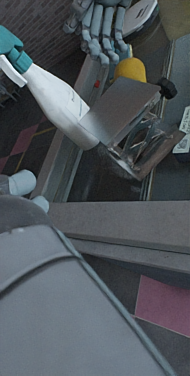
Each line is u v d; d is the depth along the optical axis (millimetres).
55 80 389
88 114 341
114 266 1355
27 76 355
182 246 257
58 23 3417
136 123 287
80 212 391
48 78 376
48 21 3429
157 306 1097
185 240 256
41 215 52
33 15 3408
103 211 358
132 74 417
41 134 2974
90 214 374
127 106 287
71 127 411
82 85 638
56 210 438
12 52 335
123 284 1263
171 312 1046
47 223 53
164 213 289
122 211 334
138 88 291
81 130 419
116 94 318
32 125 3342
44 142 2798
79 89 638
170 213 284
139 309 1144
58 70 3807
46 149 2671
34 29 3609
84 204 395
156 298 1117
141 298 1164
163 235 276
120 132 285
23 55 341
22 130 3520
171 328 1016
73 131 419
